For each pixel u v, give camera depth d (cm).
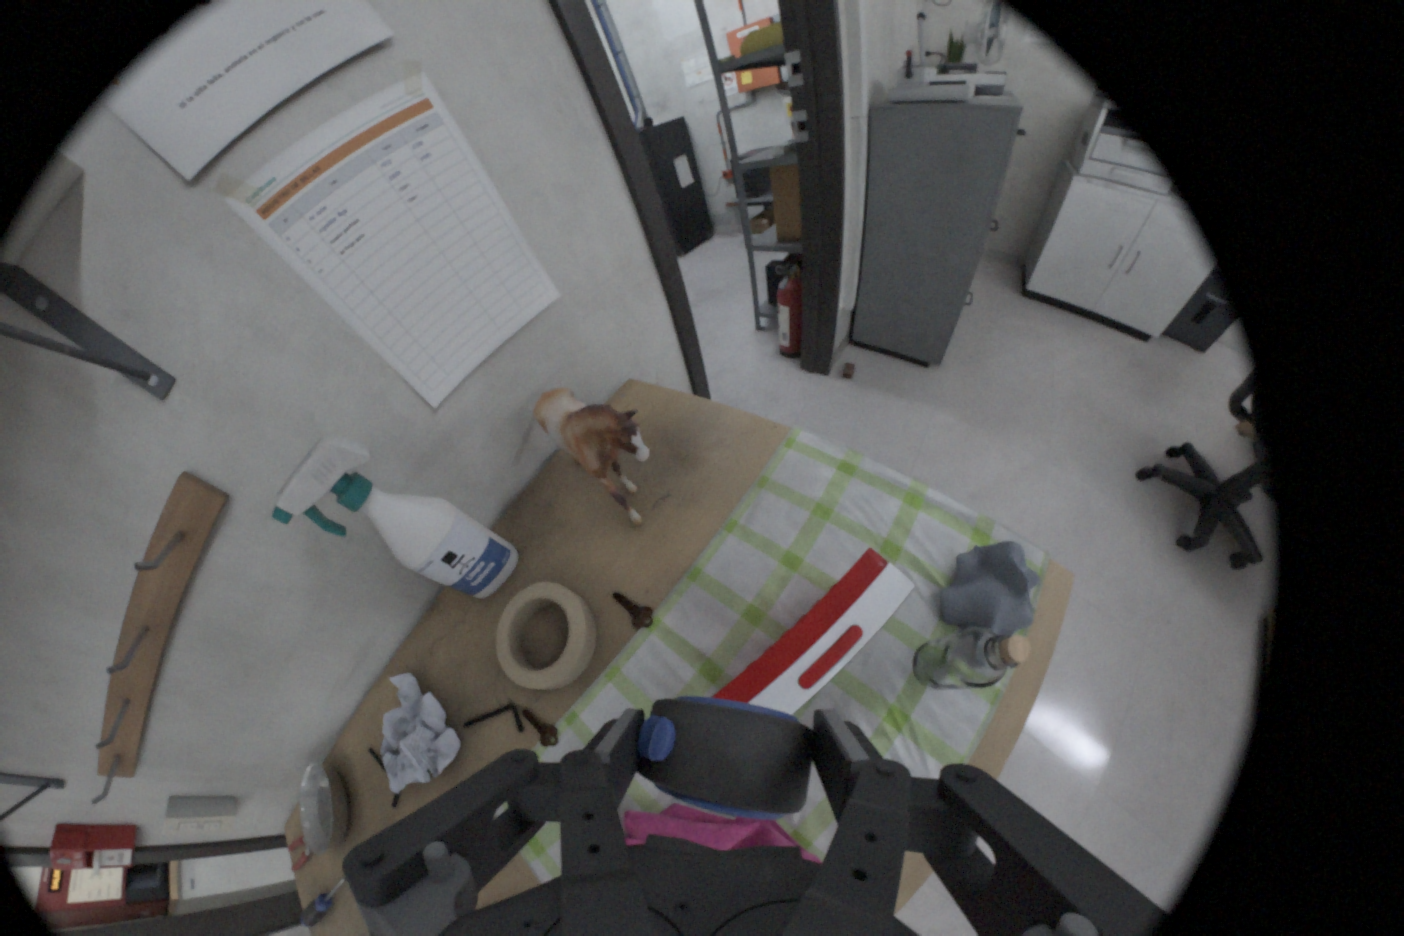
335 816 30.4
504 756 8.3
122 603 14.8
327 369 22.7
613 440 23.1
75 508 9.8
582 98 19.3
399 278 22.5
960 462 81.5
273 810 37.9
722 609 27.2
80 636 11.6
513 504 44.9
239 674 27.3
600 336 41.7
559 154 22.9
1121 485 44.4
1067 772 33.6
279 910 58.2
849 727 8.2
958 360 93.5
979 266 102.9
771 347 142.6
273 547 26.2
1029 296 80.6
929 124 32.8
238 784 30.9
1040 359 72.5
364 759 36.9
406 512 26.9
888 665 19.3
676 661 27.0
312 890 29.6
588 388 45.7
